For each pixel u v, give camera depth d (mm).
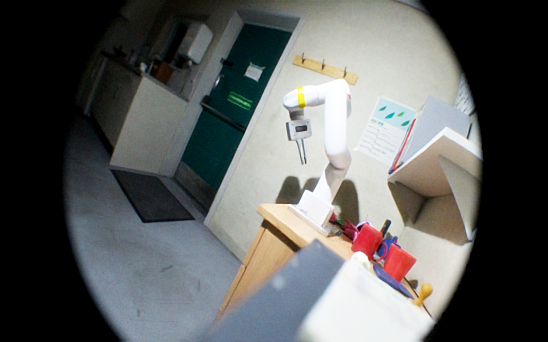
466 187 464
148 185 1853
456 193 476
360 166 1346
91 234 934
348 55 1484
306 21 1690
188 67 2201
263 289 171
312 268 274
